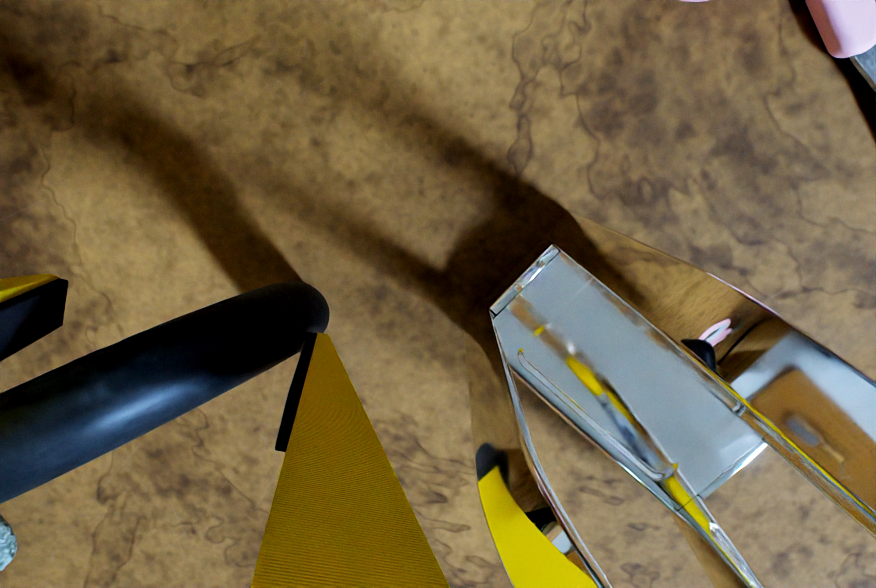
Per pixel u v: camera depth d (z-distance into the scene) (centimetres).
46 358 17.3
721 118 15.2
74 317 16.9
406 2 14.7
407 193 15.8
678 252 16.1
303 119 15.4
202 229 16.2
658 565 18.5
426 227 16.1
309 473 5.9
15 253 16.5
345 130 15.5
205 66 15.2
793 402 5.7
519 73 15.0
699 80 15.0
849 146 15.3
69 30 15.0
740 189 15.6
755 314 6.4
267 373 17.2
